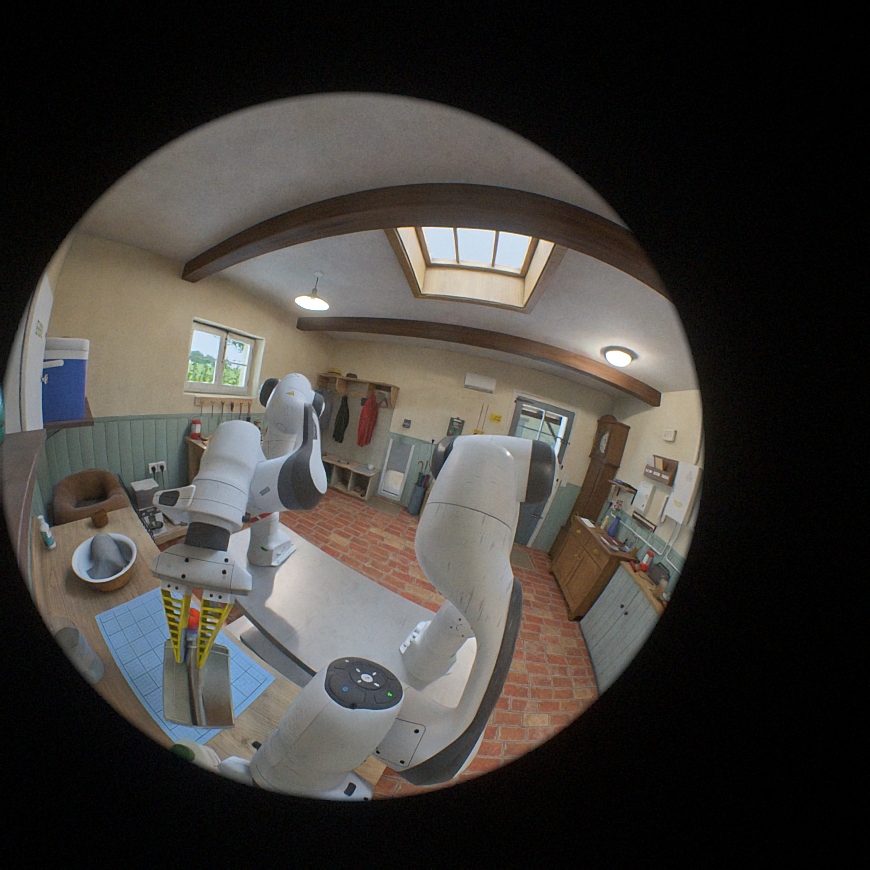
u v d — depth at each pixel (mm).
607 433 1823
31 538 253
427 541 221
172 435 1746
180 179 427
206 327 1877
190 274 1274
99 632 248
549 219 367
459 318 1777
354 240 1033
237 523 273
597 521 1809
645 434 1229
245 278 1661
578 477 2252
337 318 2498
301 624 589
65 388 468
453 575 186
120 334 1089
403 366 3200
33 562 204
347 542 2300
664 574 505
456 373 2881
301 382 568
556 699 556
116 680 169
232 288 1800
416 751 87
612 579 1001
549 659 920
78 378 513
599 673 522
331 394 3554
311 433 417
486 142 231
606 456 1727
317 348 3312
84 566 374
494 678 115
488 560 179
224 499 264
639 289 390
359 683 125
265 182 582
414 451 3284
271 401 510
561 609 1423
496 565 175
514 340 1719
